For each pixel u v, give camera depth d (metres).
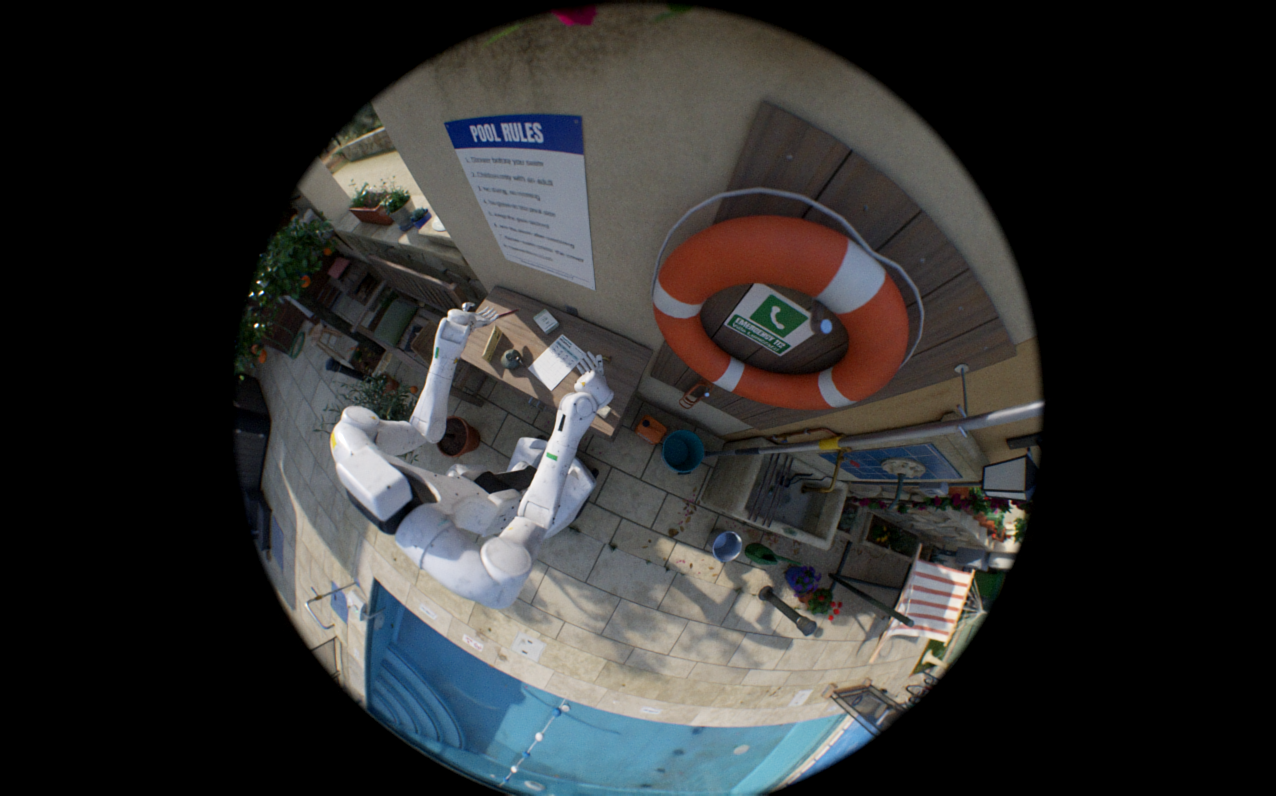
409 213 0.869
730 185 0.307
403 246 0.950
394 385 1.682
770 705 1.360
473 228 0.687
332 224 0.916
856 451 0.854
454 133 0.309
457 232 0.735
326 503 1.413
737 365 0.720
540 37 0.118
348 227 0.945
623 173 0.373
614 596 1.597
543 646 1.442
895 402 0.546
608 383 0.997
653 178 0.364
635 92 0.211
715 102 0.195
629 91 0.211
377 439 0.397
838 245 0.247
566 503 1.372
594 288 0.803
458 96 0.214
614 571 1.642
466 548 0.311
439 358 0.607
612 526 1.713
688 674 1.461
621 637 1.520
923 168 0.114
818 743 1.164
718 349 0.711
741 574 1.695
